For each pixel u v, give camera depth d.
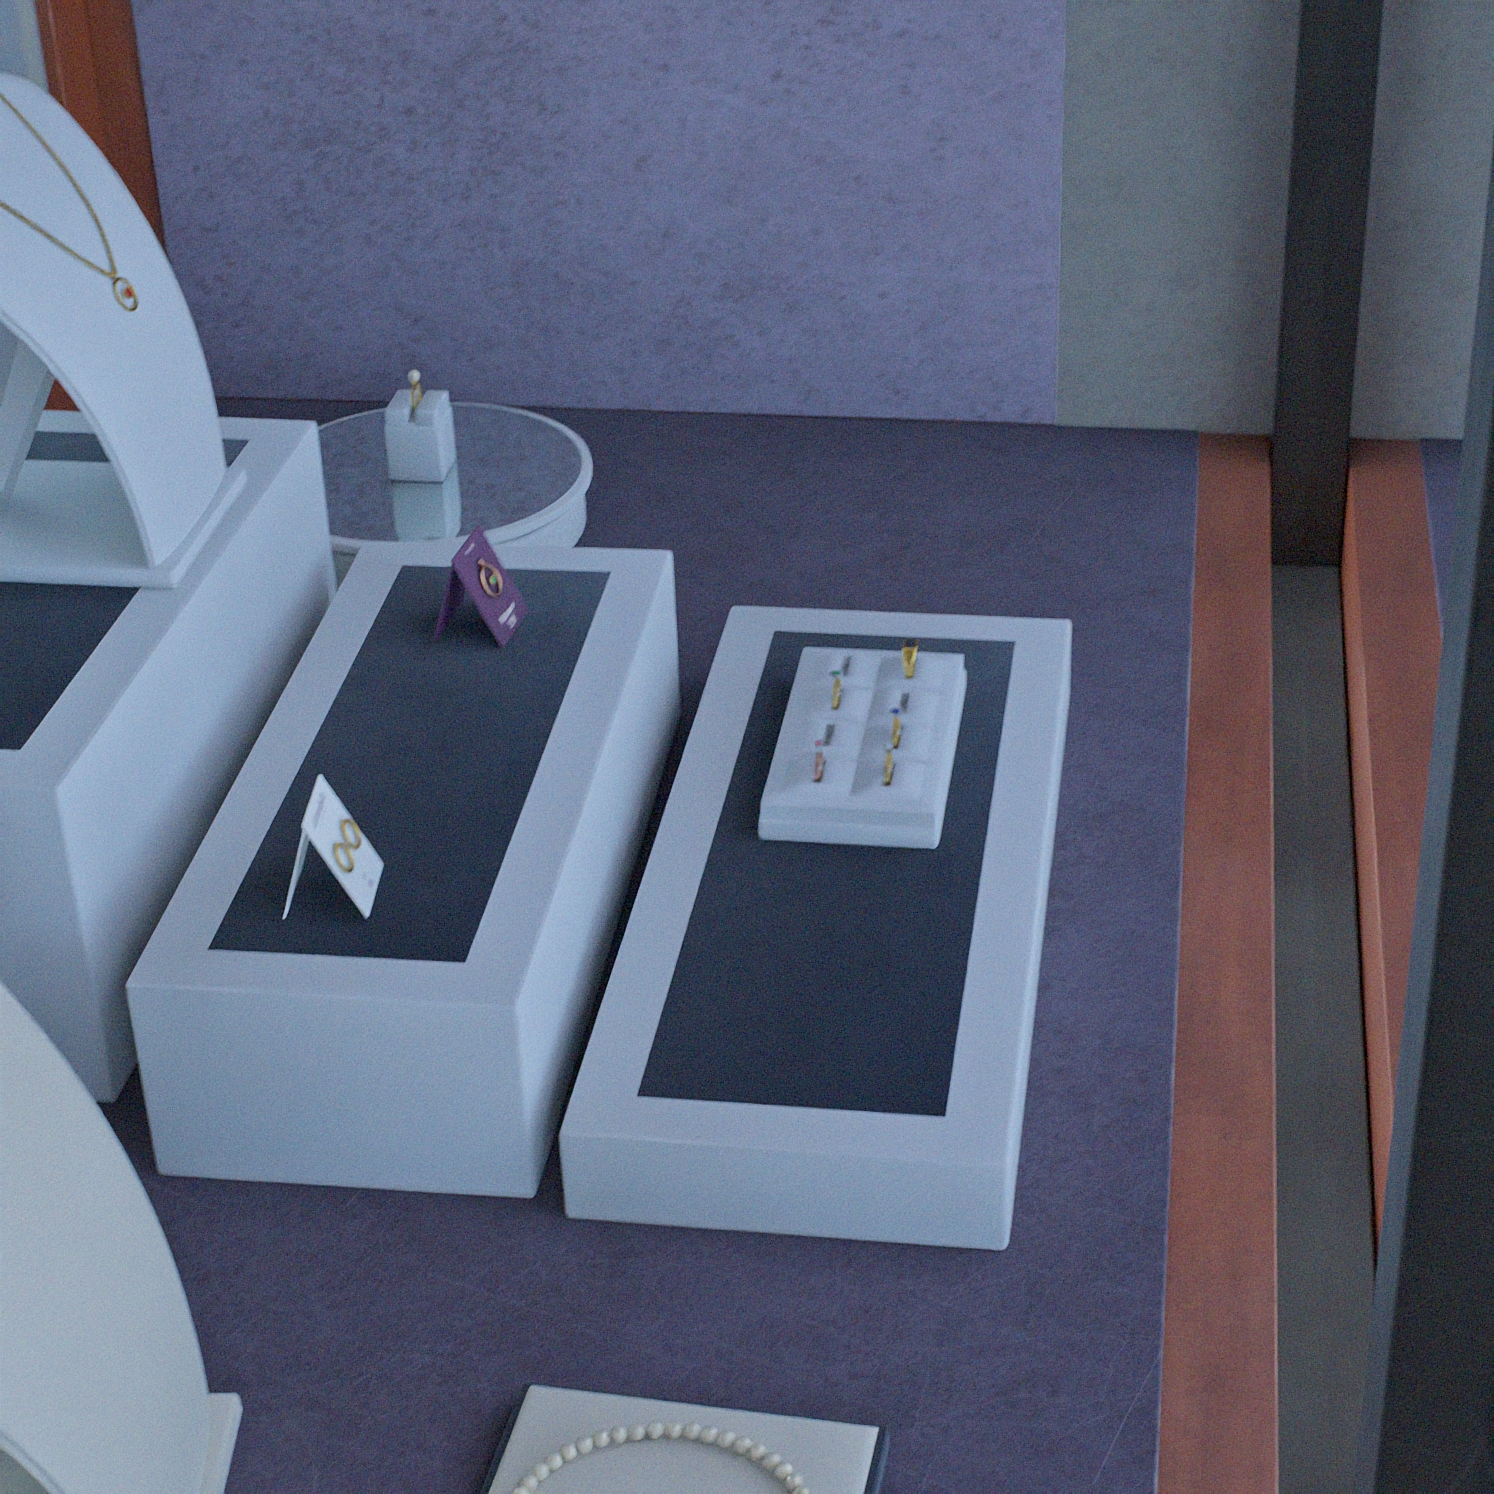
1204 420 2.011
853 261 1.985
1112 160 1.925
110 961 1.375
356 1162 1.323
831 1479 1.143
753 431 2.031
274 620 1.584
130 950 1.400
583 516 1.891
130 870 1.394
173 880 1.452
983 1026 1.341
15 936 1.348
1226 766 1.633
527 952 1.299
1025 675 1.621
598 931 1.453
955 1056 1.322
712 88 1.937
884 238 1.973
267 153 2.010
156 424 1.454
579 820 1.395
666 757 1.646
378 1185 1.328
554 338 2.049
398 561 1.636
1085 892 1.521
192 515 1.497
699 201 1.980
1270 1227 1.293
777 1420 1.172
